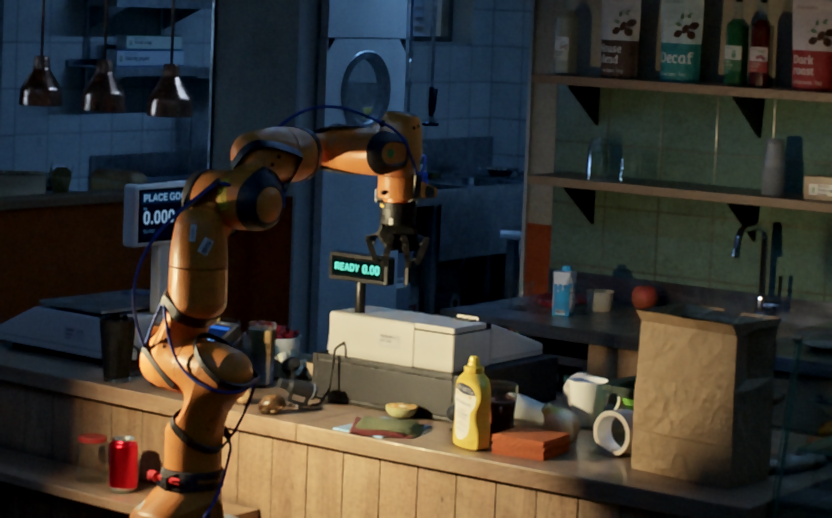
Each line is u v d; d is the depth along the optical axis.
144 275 7.455
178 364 4.020
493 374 4.809
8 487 5.273
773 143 6.391
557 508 4.268
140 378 5.117
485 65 11.976
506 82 11.968
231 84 7.918
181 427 4.039
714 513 4.012
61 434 5.147
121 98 8.471
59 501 5.161
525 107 11.895
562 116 7.017
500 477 4.317
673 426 4.214
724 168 6.650
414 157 4.422
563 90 7.012
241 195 4.033
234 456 4.801
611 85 6.642
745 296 6.610
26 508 5.235
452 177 11.558
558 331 6.330
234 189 4.052
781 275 6.536
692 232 6.728
